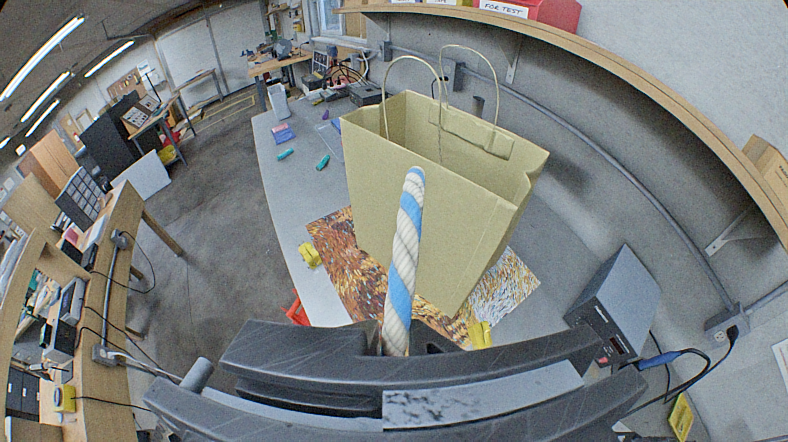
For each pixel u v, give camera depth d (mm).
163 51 2313
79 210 530
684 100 103
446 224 288
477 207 239
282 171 714
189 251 1556
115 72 1753
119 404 304
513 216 214
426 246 349
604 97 338
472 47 589
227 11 2628
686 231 248
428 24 670
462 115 325
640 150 312
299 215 600
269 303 1348
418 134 423
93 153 1142
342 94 1037
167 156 2116
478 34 539
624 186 385
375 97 918
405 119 420
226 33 2998
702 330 202
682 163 222
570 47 211
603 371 330
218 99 3999
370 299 468
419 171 125
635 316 285
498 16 275
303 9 1614
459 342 412
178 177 2221
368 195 376
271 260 1539
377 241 458
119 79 1920
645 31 163
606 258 497
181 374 954
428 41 727
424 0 403
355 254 530
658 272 339
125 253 766
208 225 1728
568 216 587
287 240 553
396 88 1081
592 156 441
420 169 133
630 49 217
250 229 1701
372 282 490
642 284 323
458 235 286
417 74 893
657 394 244
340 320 441
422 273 411
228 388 977
